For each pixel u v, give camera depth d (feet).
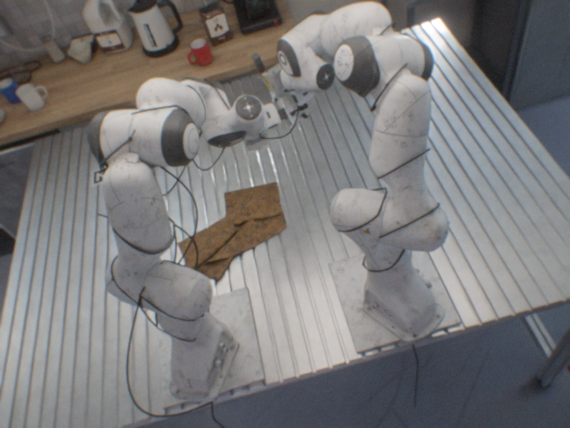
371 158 3.190
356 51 2.973
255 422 6.773
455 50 6.114
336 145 5.513
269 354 4.158
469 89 5.649
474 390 6.470
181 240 5.113
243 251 4.848
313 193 5.150
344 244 4.685
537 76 8.742
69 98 7.170
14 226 8.319
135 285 3.269
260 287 4.582
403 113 2.949
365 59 2.966
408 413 6.457
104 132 2.939
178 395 4.020
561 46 8.313
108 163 2.973
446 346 6.892
